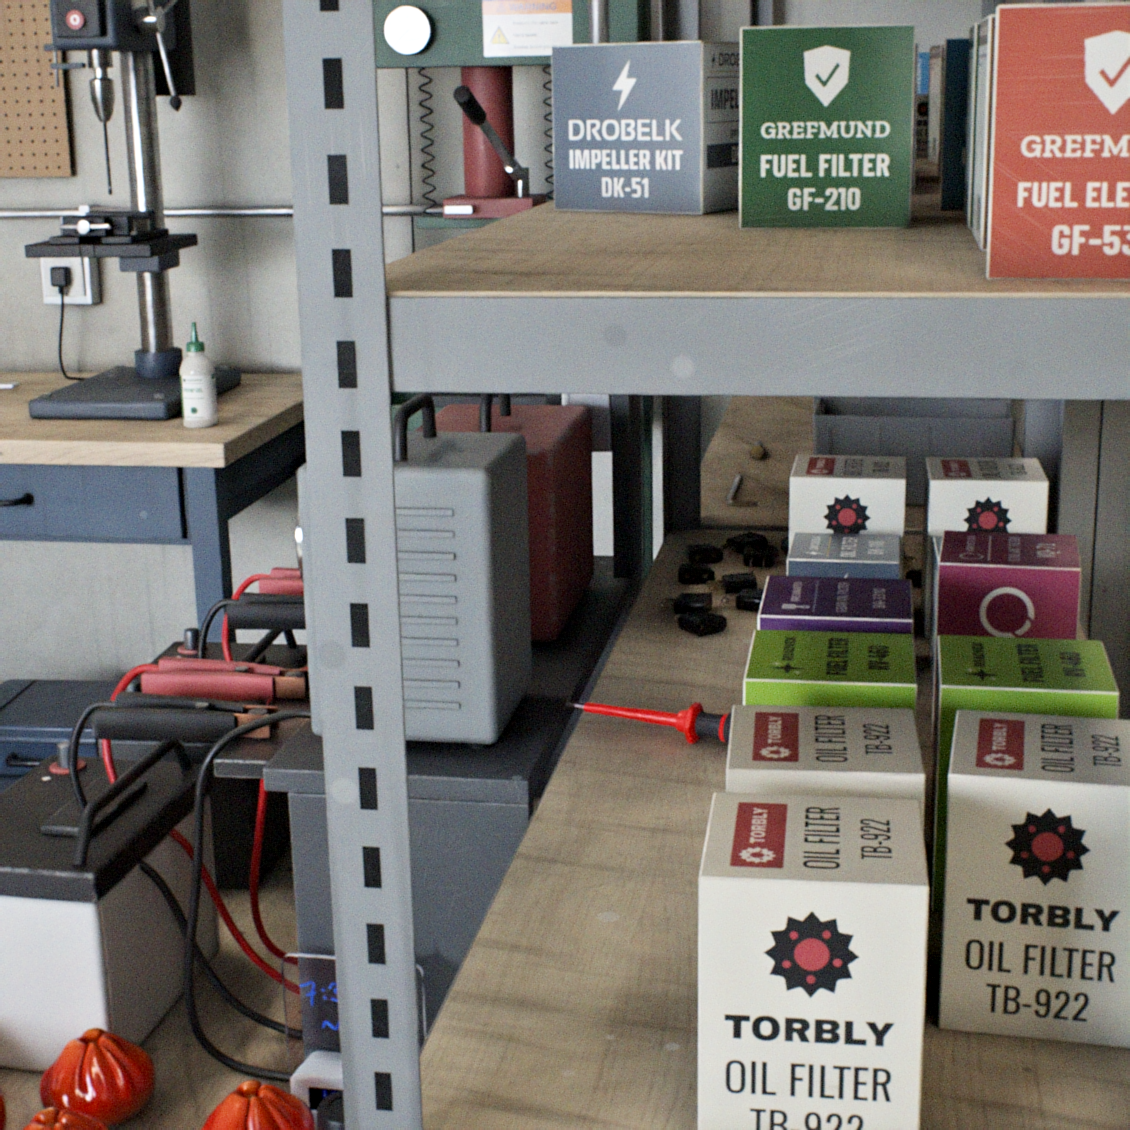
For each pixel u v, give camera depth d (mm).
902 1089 850
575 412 1882
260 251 3537
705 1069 862
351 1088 848
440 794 1446
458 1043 987
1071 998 968
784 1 3254
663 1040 986
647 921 1126
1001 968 973
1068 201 736
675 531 2090
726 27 3282
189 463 2922
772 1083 859
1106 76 720
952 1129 897
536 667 1706
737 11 3272
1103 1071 946
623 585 1975
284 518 3673
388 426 761
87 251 3066
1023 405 3367
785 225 1013
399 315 750
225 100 3471
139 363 3354
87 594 3791
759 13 3211
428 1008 1498
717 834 883
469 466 1435
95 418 3129
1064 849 948
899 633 1226
